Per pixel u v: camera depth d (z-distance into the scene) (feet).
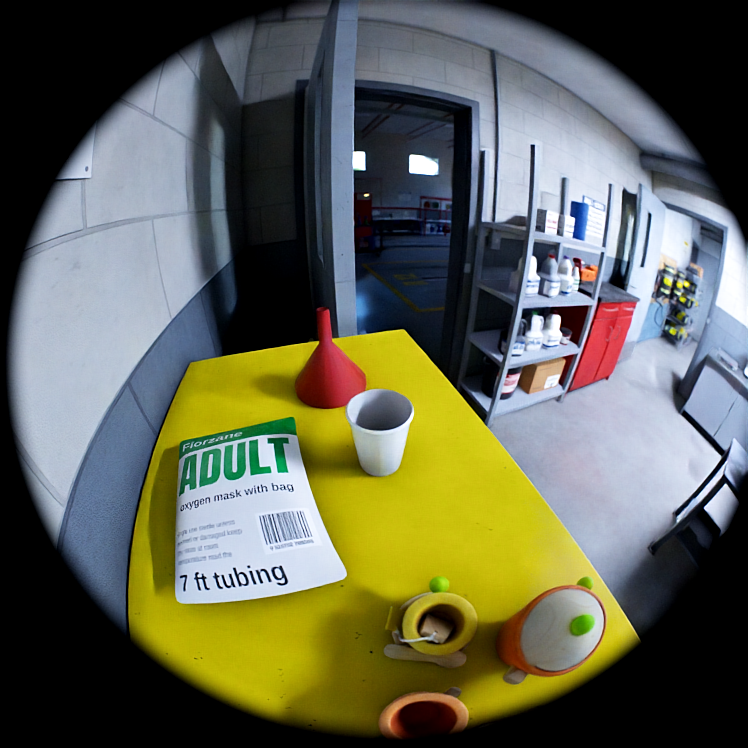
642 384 7.423
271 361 1.605
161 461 0.900
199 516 0.611
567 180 4.883
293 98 2.911
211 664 0.295
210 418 1.162
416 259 22.375
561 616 0.300
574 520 3.870
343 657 0.411
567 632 0.259
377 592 0.592
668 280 7.711
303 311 5.061
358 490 0.900
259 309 4.759
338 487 0.908
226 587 0.481
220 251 2.549
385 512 0.827
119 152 0.540
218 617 0.444
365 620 0.516
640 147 4.627
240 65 1.872
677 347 10.379
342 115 1.245
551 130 4.177
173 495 0.777
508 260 5.800
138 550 0.535
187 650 0.304
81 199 0.413
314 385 1.252
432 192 36.560
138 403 0.919
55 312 0.400
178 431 1.065
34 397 0.290
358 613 0.534
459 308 6.102
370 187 33.899
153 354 1.124
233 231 3.150
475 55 2.879
